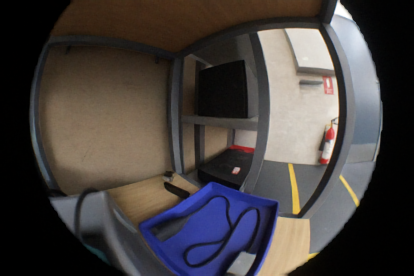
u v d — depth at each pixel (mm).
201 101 470
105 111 266
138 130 414
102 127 254
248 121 295
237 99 355
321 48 248
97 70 198
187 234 114
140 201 198
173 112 432
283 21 107
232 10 147
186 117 484
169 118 436
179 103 513
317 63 341
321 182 75
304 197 219
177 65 421
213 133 954
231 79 364
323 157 354
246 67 334
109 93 275
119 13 77
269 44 738
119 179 287
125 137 353
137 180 374
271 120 857
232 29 215
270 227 88
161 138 527
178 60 421
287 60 647
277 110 808
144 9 109
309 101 549
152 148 477
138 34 208
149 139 465
